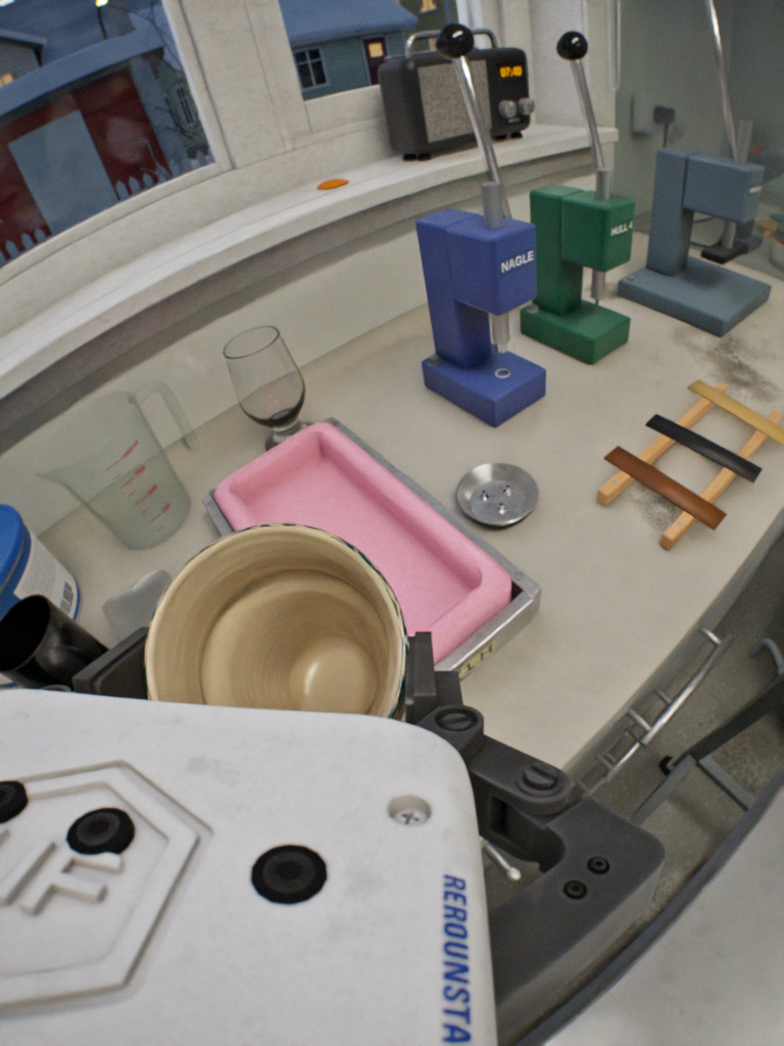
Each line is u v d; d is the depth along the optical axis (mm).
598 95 682
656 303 651
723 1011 181
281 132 567
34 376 425
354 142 637
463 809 57
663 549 406
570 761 326
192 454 609
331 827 51
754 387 523
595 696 339
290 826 50
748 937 205
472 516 443
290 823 51
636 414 521
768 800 258
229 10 416
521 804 80
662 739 1069
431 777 61
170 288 470
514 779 85
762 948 198
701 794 966
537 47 665
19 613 347
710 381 541
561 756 317
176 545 508
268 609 179
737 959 198
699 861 874
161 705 75
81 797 51
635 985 204
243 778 58
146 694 125
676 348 593
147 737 65
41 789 50
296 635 207
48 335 432
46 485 546
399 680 124
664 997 196
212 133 525
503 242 388
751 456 450
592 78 651
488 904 912
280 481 514
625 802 996
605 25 597
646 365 577
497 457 510
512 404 530
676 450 477
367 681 223
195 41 425
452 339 532
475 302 453
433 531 400
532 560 424
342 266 643
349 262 646
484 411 533
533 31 645
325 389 647
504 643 375
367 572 137
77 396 516
